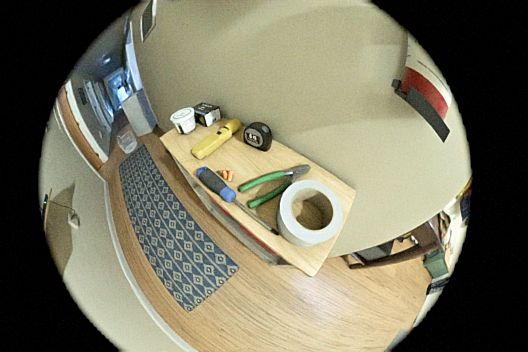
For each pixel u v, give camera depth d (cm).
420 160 11.8
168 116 106.0
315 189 23.2
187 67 39.8
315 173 31.3
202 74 38.5
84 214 45.1
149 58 52.2
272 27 14.5
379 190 24.1
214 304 63.6
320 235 18.5
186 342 37.7
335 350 27.3
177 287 67.3
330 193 22.7
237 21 15.7
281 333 49.7
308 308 60.5
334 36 10.1
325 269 76.6
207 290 69.1
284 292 69.6
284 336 47.7
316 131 28.6
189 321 52.0
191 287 68.9
